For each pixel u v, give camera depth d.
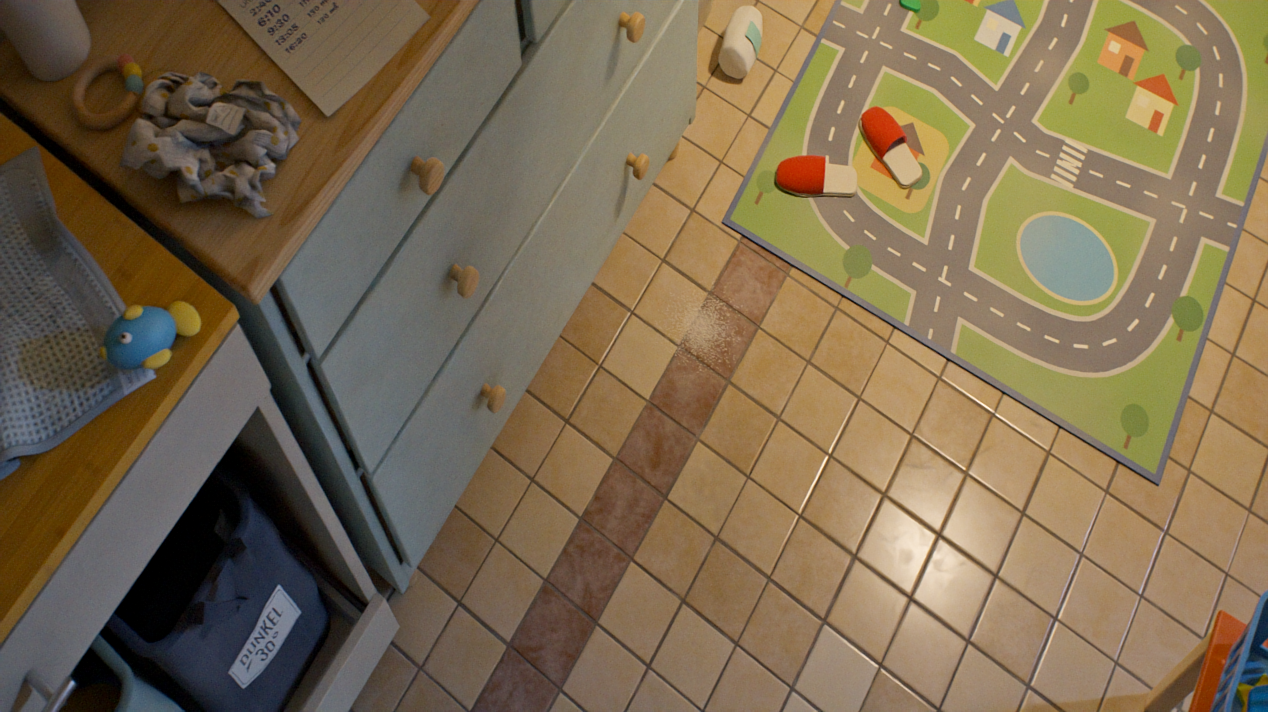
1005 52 2.281
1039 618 1.857
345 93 1.241
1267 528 1.898
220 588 1.456
